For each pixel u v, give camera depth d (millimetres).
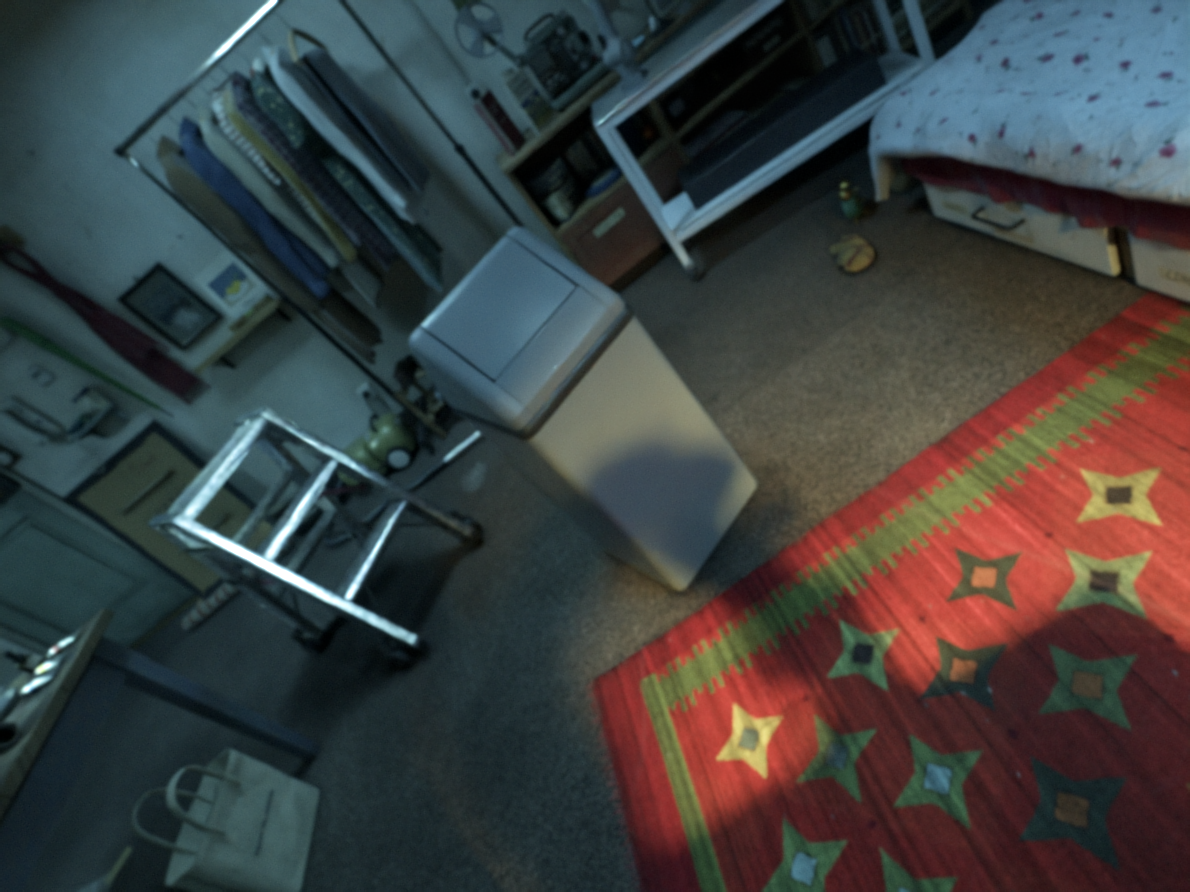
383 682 2058
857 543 1382
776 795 1150
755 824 1139
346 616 1971
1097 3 1433
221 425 3158
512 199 2942
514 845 1398
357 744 1933
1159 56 1202
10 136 2421
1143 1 1349
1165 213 1174
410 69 2603
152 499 3216
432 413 2956
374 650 2207
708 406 2000
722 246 2633
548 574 1926
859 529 1402
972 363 1517
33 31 2290
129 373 2940
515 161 2506
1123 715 943
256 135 2196
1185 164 1033
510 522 2228
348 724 2023
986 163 1440
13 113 2390
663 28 2424
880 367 1681
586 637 1671
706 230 2817
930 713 1092
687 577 1558
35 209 2552
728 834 1155
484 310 1279
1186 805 847
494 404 1231
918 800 1022
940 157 1693
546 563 1966
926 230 1935
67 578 3385
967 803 983
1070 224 1437
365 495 3124
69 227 2608
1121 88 1211
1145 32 1231
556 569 1919
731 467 1577
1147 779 884
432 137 2743
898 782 1054
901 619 1223
